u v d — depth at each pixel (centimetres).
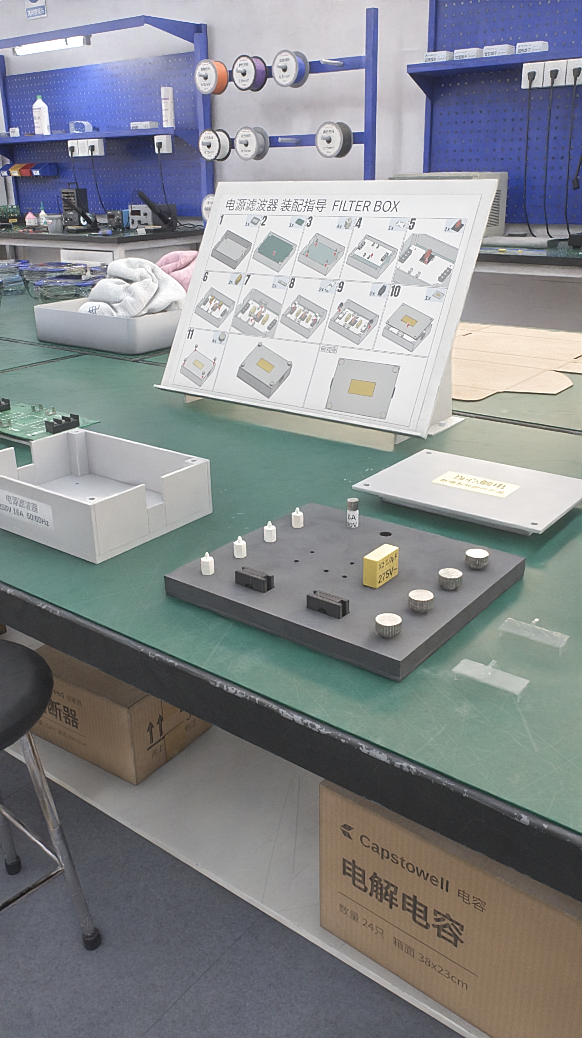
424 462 93.4
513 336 169.8
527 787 47.4
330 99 416.4
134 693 134.7
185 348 126.9
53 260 579.7
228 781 137.5
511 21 350.5
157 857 148.5
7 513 81.8
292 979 125.6
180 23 433.9
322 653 60.9
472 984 95.5
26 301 232.2
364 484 87.4
